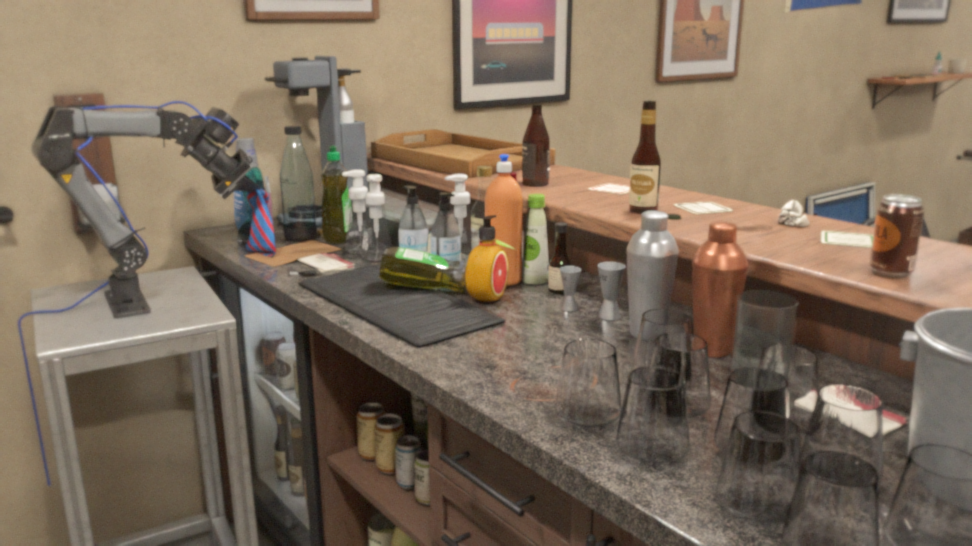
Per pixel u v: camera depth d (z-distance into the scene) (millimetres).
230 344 1724
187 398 2320
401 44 2469
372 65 2426
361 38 2384
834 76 3948
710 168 3529
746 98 3567
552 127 2919
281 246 2042
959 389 915
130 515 2299
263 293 1797
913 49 4347
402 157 2279
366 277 1768
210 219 2237
